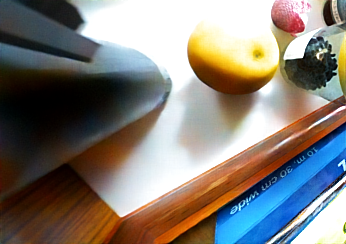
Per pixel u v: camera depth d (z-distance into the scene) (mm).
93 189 103
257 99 161
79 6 89
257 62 96
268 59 103
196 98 130
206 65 84
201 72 88
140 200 119
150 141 117
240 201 135
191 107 129
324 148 165
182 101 125
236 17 88
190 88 127
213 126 141
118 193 111
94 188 104
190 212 99
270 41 103
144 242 83
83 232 90
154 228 90
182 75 123
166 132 122
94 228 96
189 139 132
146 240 85
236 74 89
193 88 128
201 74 89
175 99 122
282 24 139
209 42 81
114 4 97
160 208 96
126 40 102
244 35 86
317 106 209
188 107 128
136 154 114
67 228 84
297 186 130
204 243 139
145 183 119
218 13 88
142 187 118
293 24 139
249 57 91
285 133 146
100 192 106
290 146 137
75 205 92
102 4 94
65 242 81
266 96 166
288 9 130
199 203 102
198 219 105
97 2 93
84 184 101
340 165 156
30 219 73
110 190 108
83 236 89
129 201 115
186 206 98
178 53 119
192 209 100
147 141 116
